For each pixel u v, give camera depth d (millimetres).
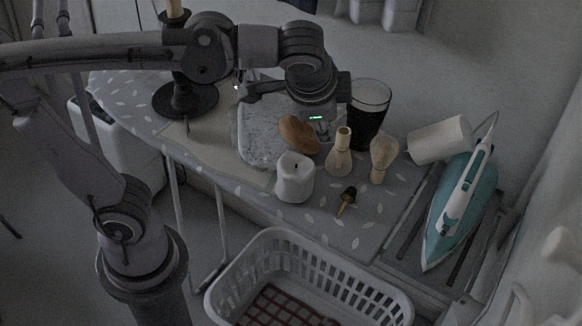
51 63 477
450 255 845
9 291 1697
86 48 426
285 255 1724
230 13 1352
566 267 407
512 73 954
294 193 898
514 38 899
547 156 916
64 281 1753
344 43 1190
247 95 607
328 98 578
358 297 1624
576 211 467
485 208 897
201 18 482
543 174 868
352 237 871
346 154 937
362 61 1193
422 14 953
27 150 2240
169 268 777
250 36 478
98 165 621
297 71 496
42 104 552
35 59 468
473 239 878
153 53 475
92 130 827
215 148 1015
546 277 470
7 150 2238
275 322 1675
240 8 1317
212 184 2003
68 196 2047
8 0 2148
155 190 2006
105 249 710
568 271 393
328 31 1195
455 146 904
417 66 1103
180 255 815
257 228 1969
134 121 1070
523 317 294
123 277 751
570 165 615
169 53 470
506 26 894
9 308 1645
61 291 1721
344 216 903
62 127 580
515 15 865
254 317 1683
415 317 1704
